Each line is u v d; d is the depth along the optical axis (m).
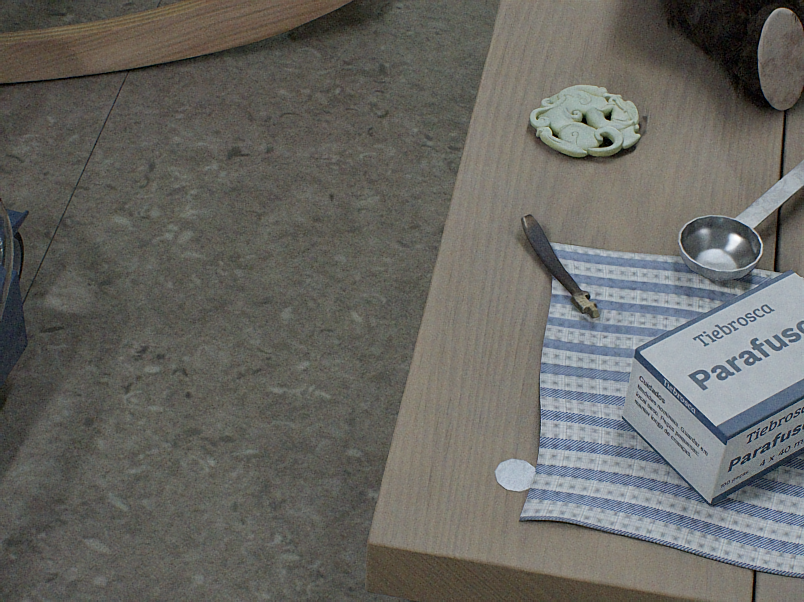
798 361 0.883
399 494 0.883
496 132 1.066
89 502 1.975
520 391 0.931
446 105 2.448
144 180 2.322
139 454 2.023
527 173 1.043
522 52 1.117
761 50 1.046
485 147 1.056
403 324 2.173
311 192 2.321
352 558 1.941
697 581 0.856
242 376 2.107
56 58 2.420
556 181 1.039
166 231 2.262
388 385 2.107
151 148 2.364
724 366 0.878
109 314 2.163
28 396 2.072
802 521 0.882
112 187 2.311
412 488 0.886
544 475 0.892
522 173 1.043
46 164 2.335
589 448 0.905
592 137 1.052
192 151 2.363
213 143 2.376
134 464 2.013
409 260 2.246
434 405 0.922
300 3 2.455
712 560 0.865
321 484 2.006
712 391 0.867
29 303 2.170
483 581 0.869
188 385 2.094
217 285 2.203
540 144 1.060
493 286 0.981
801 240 1.015
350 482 2.010
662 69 1.112
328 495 1.996
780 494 0.892
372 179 2.343
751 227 0.992
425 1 2.599
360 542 1.955
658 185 1.041
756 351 0.886
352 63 2.499
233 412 2.070
